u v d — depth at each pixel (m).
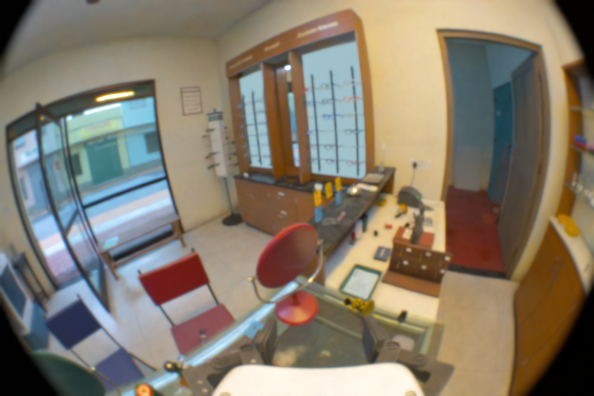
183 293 0.852
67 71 0.935
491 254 1.324
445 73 1.066
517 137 1.183
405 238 0.935
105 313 1.021
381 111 1.504
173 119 2.374
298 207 1.987
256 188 2.358
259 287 1.665
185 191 2.674
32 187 3.417
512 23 0.397
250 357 0.087
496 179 2.203
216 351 0.379
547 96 0.414
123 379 0.328
